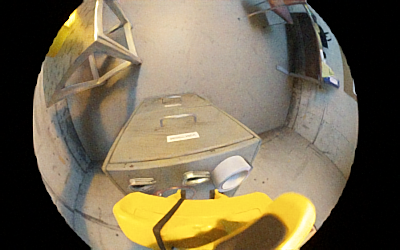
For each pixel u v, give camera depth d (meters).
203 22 0.613
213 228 0.053
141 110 0.511
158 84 0.766
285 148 1.041
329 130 0.570
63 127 0.389
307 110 1.062
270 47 0.861
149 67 0.685
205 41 0.705
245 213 0.073
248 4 0.525
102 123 0.721
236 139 0.275
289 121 1.519
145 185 0.206
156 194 0.227
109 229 0.226
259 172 0.804
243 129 0.323
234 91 0.989
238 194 0.641
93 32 0.083
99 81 0.480
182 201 0.106
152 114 0.453
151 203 0.095
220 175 0.225
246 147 0.257
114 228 0.260
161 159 0.221
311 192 0.333
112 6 0.127
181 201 0.106
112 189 0.585
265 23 0.683
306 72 0.809
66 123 0.444
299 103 1.226
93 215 0.248
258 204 0.081
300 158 0.801
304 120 1.152
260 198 0.092
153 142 0.266
